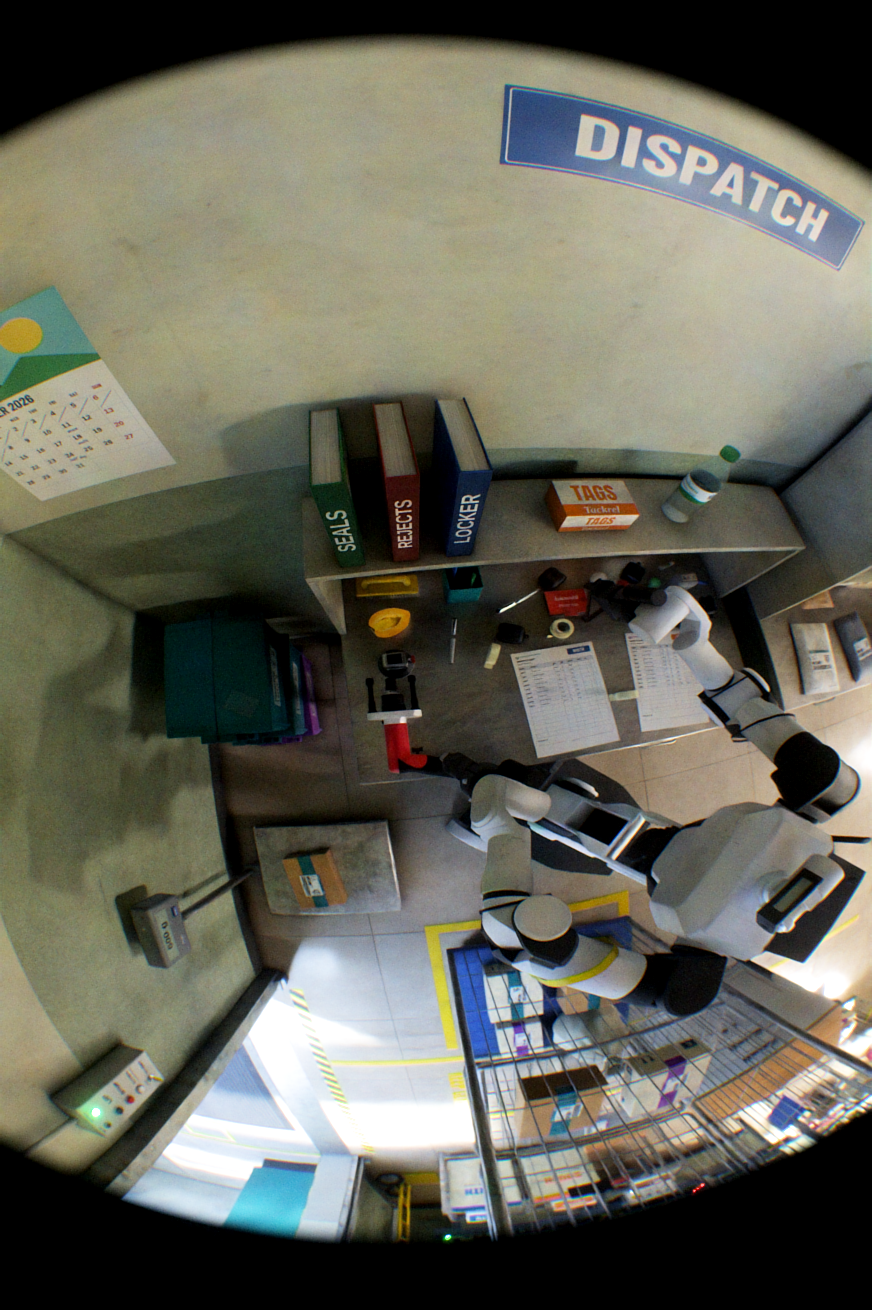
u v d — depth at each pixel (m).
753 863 0.412
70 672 0.903
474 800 0.677
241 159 0.135
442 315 0.407
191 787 1.406
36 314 0.256
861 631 0.971
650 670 1.033
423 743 0.993
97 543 0.823
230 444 0.613
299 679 1.546
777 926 0.284
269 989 1.218
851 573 0.655
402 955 1.418
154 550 0.907
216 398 0.505
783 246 0.180
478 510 0.578
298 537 0.958
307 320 0.395
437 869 1.553
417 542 0.659
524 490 0.770
